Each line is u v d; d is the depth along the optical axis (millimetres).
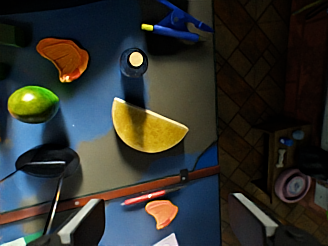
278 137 1245
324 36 1149
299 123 1400
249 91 1408
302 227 1930
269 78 1423
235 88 1373
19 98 206
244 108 1432
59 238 67
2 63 251
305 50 1270
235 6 1231
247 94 1410
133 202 342
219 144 1454
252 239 79
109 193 336
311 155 1127
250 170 1592
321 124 1211
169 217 375
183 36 287
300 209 1860
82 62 272
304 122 1360
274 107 1498
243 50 1318
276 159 1286
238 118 1440
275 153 1271
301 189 1342
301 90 1342
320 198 1304
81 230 79
